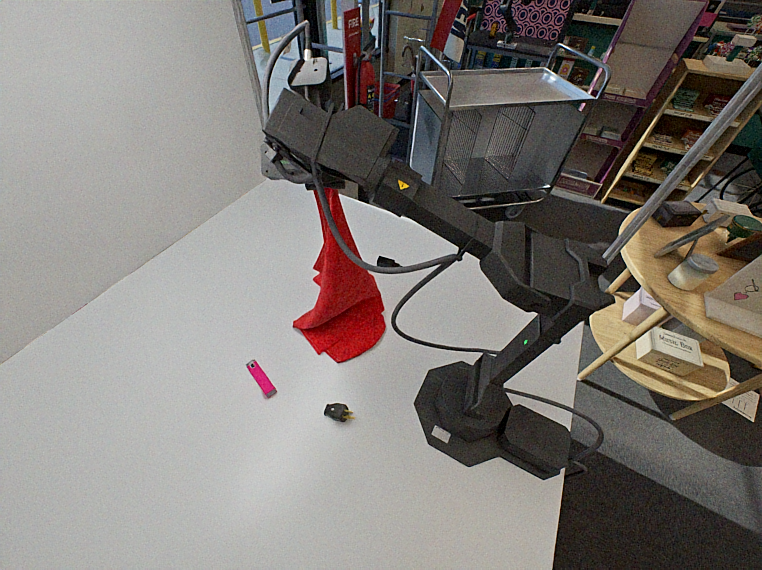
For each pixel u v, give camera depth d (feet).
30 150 2.022
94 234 2.523
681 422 5.110
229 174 3.451
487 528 1.784
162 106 2.603
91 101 2.194
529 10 10.466
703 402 4.632
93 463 1.925
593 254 1.124
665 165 8.292
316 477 1.915
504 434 1.955
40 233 2.224
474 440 2.050
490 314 2.737
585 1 10.983
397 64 13.188
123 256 2.789
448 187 7.517
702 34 9.354
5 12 1.731
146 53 2.367
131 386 2.234
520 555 1.713
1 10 1.717
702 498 4.443
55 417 2.086
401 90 14.085
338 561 1.673
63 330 2.502
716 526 4.241
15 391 2.186
